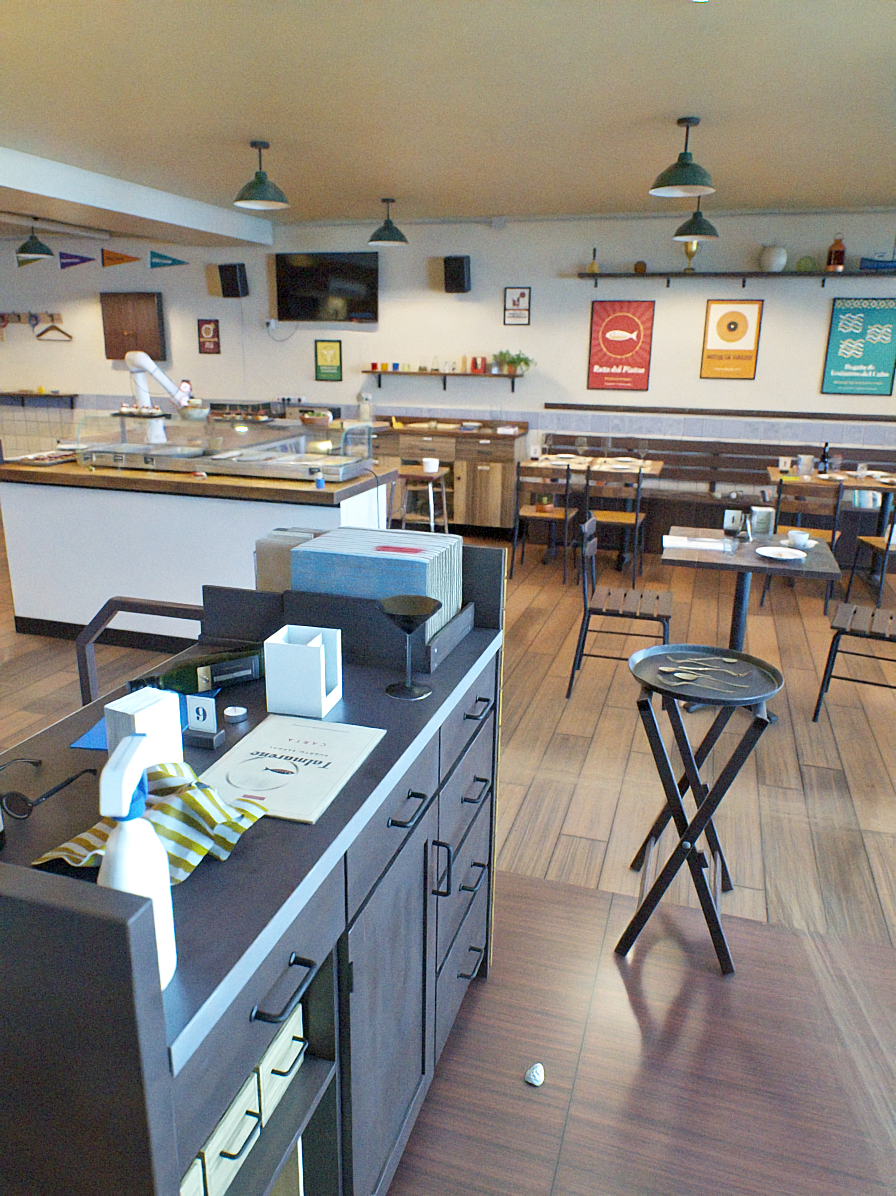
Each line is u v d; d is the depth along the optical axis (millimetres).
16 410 8949
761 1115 1878
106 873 817
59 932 750
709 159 4778
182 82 3504
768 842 2915
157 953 768
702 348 6807
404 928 1554
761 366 6729
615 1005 2184
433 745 1586
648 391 7030
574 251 6914
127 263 8121
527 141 4425
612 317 6953
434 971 1759
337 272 7427
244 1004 964
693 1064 2009
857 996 2228
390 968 1497
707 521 6727
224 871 1070
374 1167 1525
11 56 3213
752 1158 1778
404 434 7270
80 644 2419
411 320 7458
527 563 6562
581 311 7020
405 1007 1611
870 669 4507
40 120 4162
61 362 8630
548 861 2787
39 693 4028
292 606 1769
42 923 753
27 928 761
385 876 1396
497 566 1952
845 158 4695
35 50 3141
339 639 1560
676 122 4000
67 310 8450
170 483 4138
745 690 2210
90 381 8588
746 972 2307
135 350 8230
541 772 3365
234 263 7677
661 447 7072
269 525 4185
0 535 7187
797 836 2954
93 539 4522
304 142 4532
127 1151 802
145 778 872
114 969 741
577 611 5403
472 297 7251
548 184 5607
